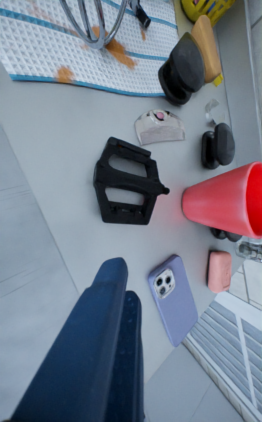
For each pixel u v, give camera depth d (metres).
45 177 0.125
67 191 0.135
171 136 0.205
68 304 0.195
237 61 0.257
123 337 0.057
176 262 0.202
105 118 0.154
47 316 0.182
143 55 0.178
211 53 0.202
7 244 0.160
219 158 0.222
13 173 0.162
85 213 0.144
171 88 0.190
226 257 0.248
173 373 0.960
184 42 0.169
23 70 0.114
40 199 0.123
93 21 0.144
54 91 0.128
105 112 0.154
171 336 0.199
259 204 0.182
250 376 0.562
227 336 0.612
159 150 0.196
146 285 0.187
